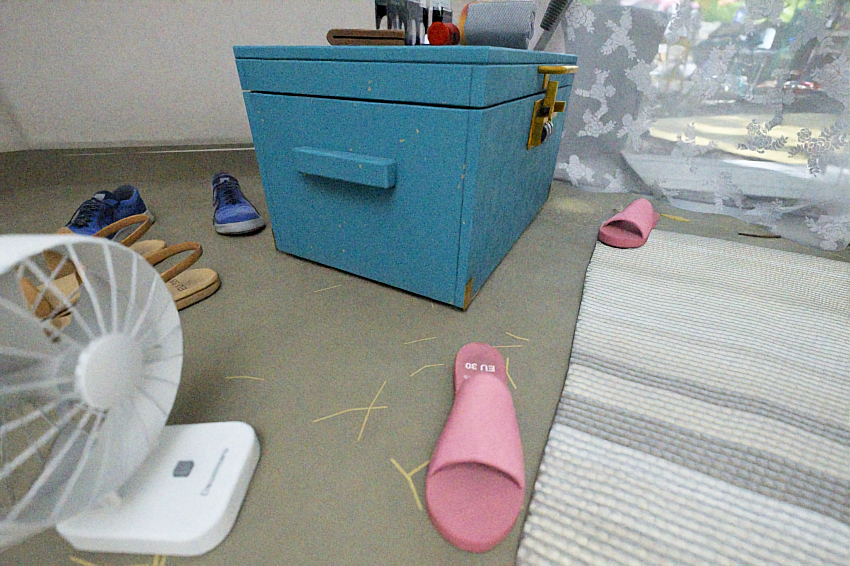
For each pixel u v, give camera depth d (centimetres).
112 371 20.1
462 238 40.6
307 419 32.7
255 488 27.4
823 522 25.3
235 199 67.2
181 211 75.4
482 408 27.6
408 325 44.4
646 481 27.7
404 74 35.2
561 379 37.2
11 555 23.5
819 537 24.5
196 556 23.6
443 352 40.4
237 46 43.4
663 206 82.5
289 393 35.2
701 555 23.6
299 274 54.4
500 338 42.6
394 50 34.6
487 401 27.9
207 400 34.3
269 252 60.3
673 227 72.1
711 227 72.4
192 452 27.0
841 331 43.6
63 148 85.1
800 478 28.1
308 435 31.3
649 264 57.6
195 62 82.0
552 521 25.2
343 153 41.7
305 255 55.7
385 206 43.8
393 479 28.1
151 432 25.1
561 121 70.8
